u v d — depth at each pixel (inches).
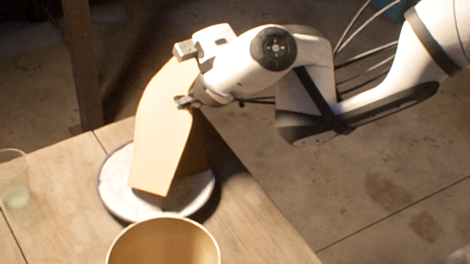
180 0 124.24
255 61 42.88
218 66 46.44
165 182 54.48
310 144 46.05
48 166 58.49
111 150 59.92
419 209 95.10
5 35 116.06
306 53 44.56
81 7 86.22
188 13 121.85
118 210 54.78
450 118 106.98
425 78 41.82
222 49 47.29
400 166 100.13
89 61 91.91
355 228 92.59
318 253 89.75
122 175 57.85
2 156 98.64
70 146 60.06
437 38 40.78
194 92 50.55
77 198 56.38
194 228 49.58
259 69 42.97
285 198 95.49
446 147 102.93
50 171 58.14
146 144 56.21
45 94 107.20
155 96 57.82
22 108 105.03
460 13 40.09
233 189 57.58
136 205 55.97
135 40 116.49
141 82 109.78
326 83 45.57
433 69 41.57
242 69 43.76
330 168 99.38
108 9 121.74
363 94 43.71
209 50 47.72
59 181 57.48
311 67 45.33
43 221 54.78
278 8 123.76
